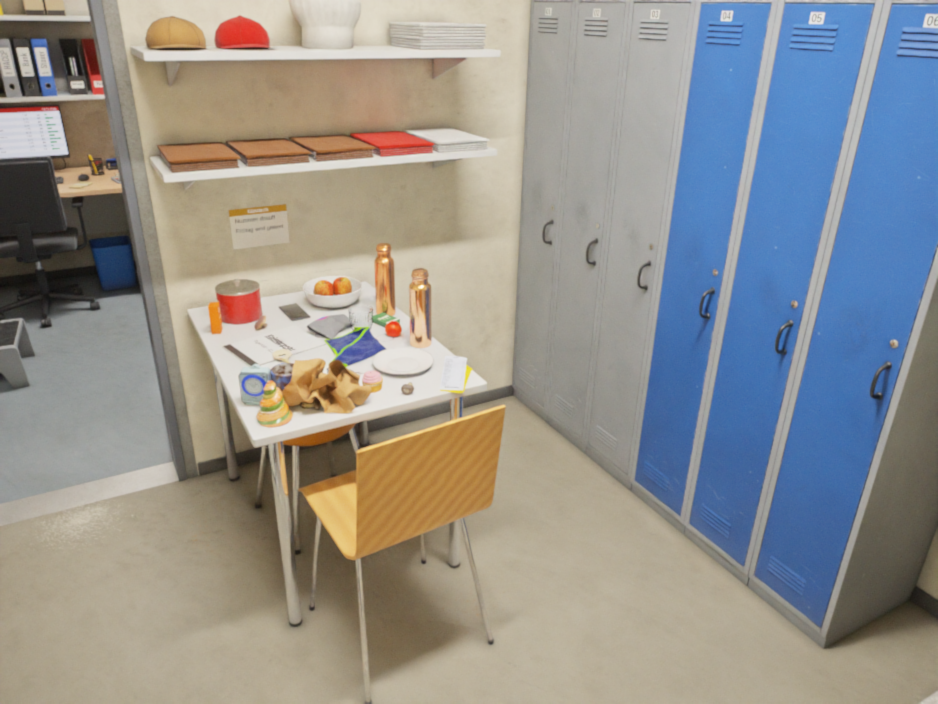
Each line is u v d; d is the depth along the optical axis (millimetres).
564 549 2595
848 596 2147
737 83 2078
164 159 2307
